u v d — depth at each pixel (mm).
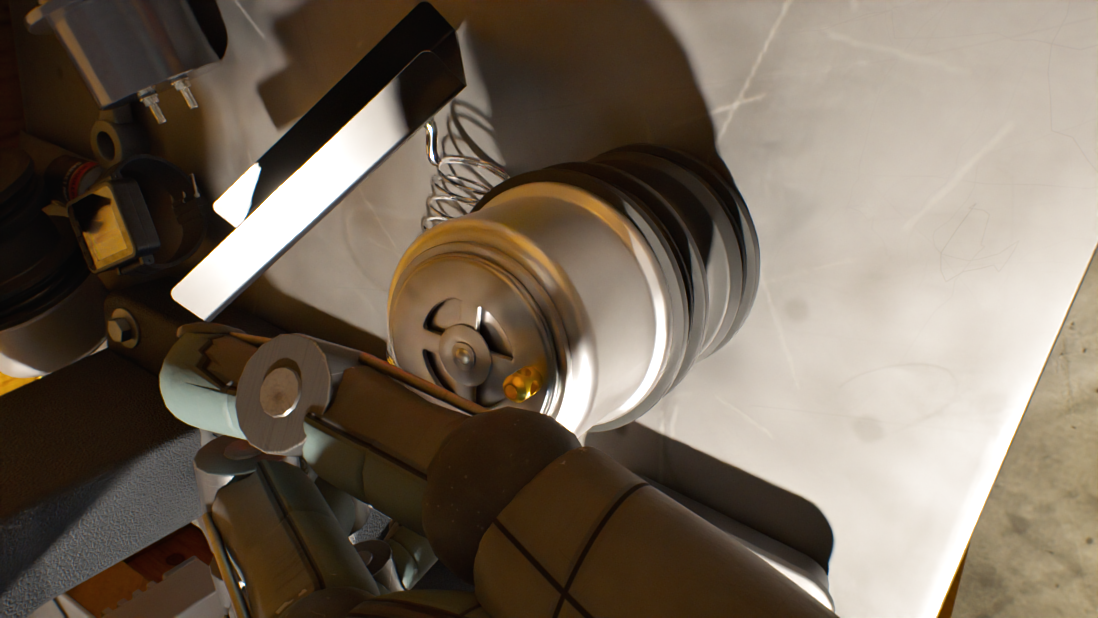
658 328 251
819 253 294
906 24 260
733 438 333
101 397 446
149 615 343
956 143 262
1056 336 262
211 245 484
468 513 115
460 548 115
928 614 309
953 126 261
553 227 234
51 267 480
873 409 299
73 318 504
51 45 514
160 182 476
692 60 300
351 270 427
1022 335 267
